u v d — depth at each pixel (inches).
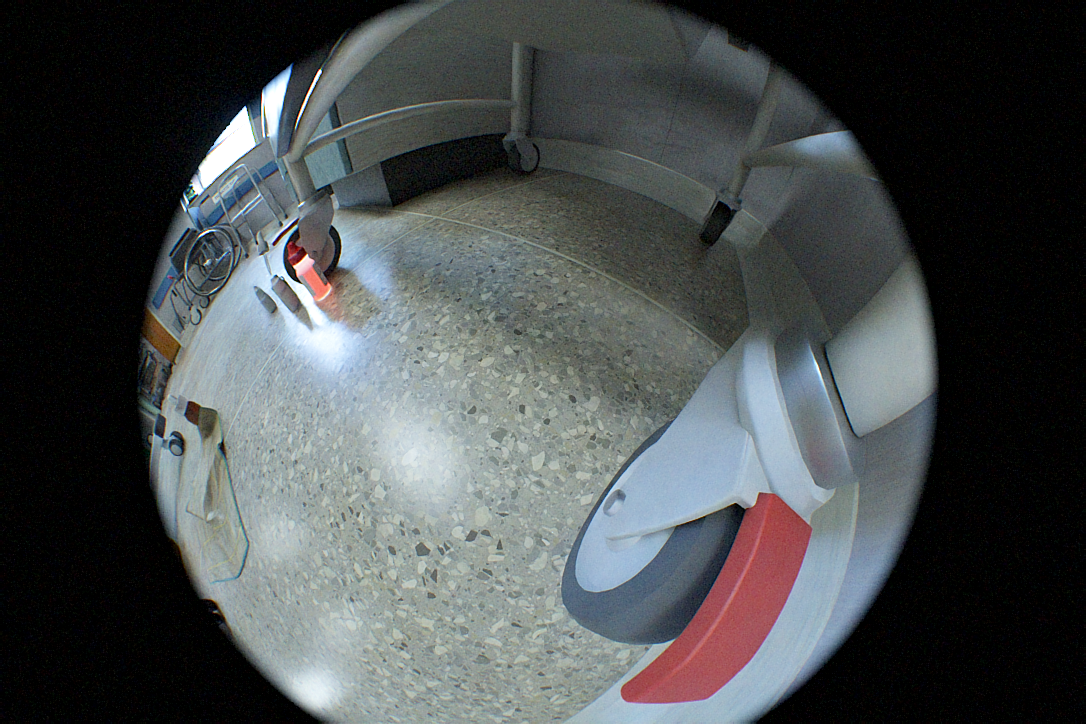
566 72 7.67
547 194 13.37
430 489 4.73
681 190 14.37
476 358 6.42
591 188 15.27
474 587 3.71
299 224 4.97
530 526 4.52
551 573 4.00
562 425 5.66
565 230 10.31
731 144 6.96
